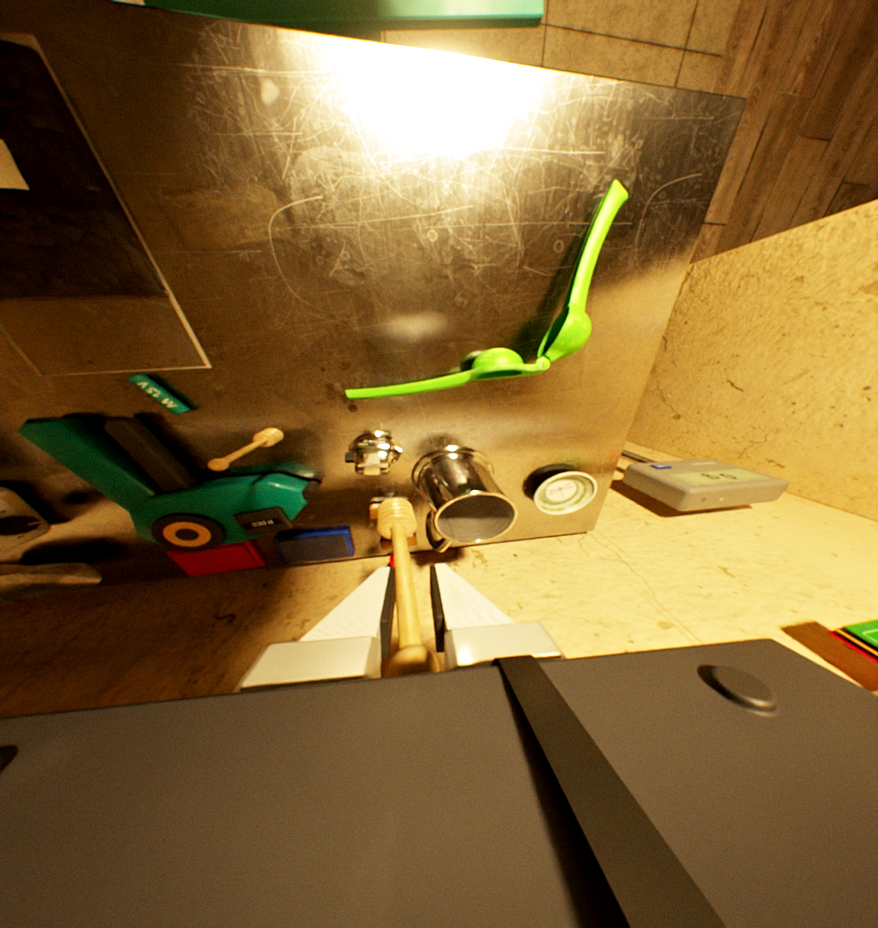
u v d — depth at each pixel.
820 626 0.324
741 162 0.895
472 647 0.052
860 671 0.277
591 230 0.248
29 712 0.254
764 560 0.432
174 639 0.320
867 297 0.510
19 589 0.336
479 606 0.069
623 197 0.232
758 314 0.663
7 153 0.171
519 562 0.436
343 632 0.059
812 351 0.585
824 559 0.433
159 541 0.303
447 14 0.248
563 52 0.715
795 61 0.793
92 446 0.260
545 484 0.380
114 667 0.291
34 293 0.213
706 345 0.781
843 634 0.267
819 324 0.571
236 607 0.362
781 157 0.906
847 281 0.530
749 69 0.786
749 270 0.670
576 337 0.247
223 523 0.310
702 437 0.821
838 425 0.562
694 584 0.388
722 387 0.755
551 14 0.680
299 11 0.235
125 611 0.359
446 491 0.271
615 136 0.224
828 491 0.586
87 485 0.302
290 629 0.331
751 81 0.800
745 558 0.437
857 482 0.547
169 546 0.308
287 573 0.420
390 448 0.297
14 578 0.332
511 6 0.251
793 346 0.612
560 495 0.416
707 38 0.743
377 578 0.083
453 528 0.302
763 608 0.349
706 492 0.483
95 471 0.266
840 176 0.961
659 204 0.252
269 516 0.311
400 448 0.336
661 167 0.239
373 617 0.064
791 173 0.933
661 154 0.234
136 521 0.292
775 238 0.619
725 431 0.760
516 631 0.057
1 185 0.174
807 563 0.425
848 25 0.773
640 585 0.388
